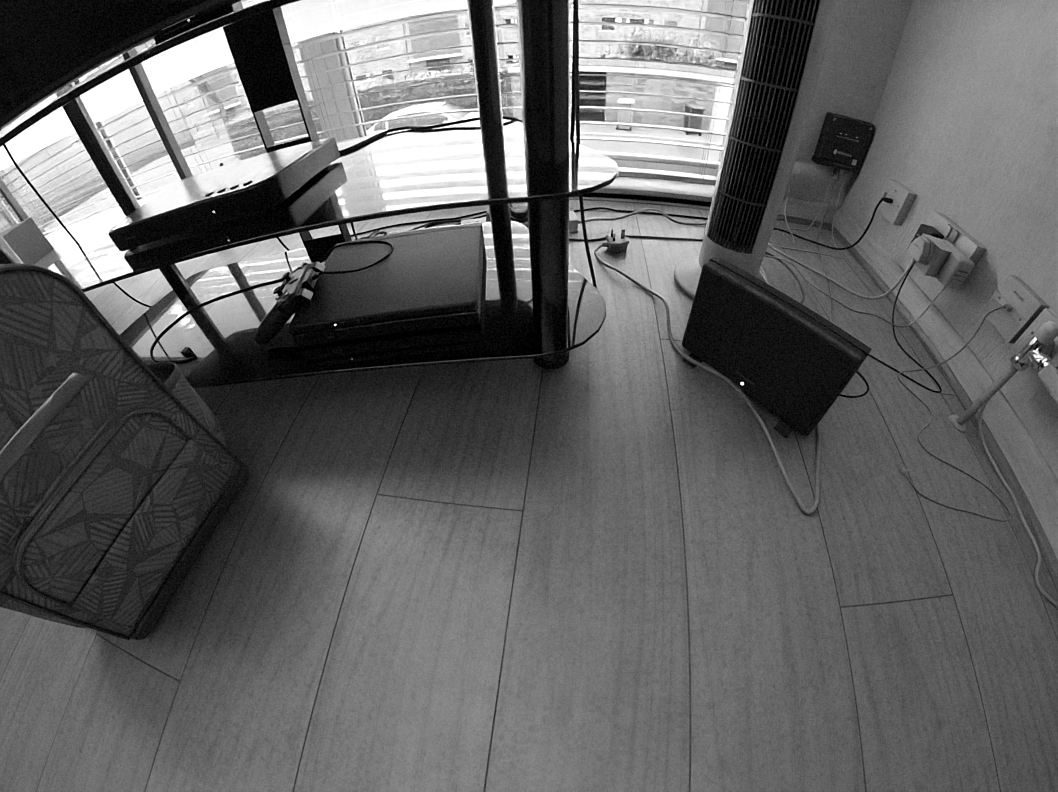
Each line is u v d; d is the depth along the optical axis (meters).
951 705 0.265
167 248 0.374
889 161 0.696
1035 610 0.301
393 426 0.551
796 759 0.270
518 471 0.499
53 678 0.286
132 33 0.270
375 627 0.377
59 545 0.224
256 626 0.369
